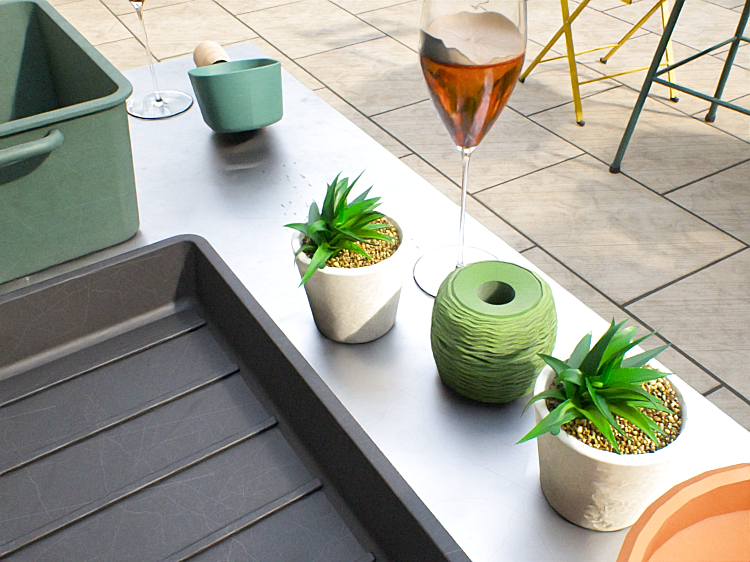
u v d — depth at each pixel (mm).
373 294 504
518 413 485
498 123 2646
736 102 2716
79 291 527
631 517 409
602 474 376
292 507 431
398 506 378
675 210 2198
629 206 2221
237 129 723
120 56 3196
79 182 583
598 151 2476
